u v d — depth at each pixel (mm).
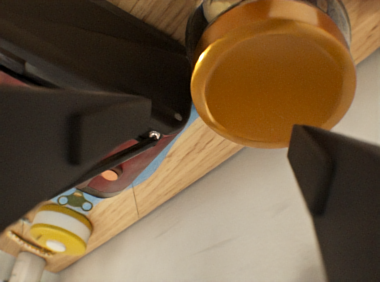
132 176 178
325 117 114
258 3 97
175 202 335
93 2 171
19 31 127
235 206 248
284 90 108
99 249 462
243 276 201
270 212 212
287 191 209
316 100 109
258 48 98
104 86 139
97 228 412
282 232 194
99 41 155
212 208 273
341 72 98
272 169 233
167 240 309
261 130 124
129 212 369
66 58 135
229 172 279
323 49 93
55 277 613
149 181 319
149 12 191
